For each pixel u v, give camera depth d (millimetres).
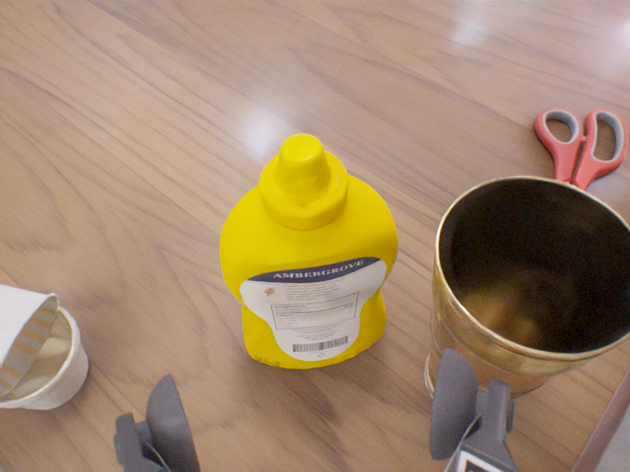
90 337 388
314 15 593
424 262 412
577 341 271
